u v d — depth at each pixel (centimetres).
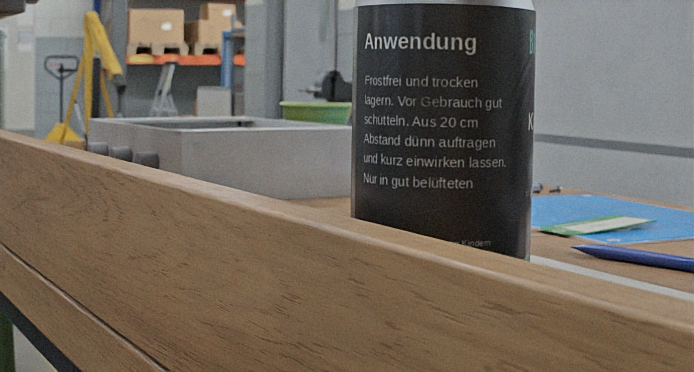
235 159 105.4
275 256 35.0
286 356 34.6
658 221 93.8
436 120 35.5
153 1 1461.4
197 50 1371.6
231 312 38.4
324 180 110.7
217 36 1387.8
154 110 1173.5
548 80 291.7
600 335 21.5
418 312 27.6
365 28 36.9
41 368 361.4
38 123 1400.2
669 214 98.9
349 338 30.8
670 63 250.6
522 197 37.1
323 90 524.4
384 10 36.0
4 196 75.3
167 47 1406.0
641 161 261.0
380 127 36.5
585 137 279.2
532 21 37.0
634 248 79.8
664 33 251.8
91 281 54.9
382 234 30.3
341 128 111.3
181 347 43.2
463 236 35.9
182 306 42.9
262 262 35.9
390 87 36.1
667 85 251.8
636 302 21.2
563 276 24.1
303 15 751.4
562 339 22.6
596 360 21.6
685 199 248.1
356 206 37.9
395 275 28.5
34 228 66.6
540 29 293.6
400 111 35.9
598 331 21.6
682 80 247.3
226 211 38.5
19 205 70.6
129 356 49.6
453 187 35.7
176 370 43.9
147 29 1341.8
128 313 49.4
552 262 73.1
